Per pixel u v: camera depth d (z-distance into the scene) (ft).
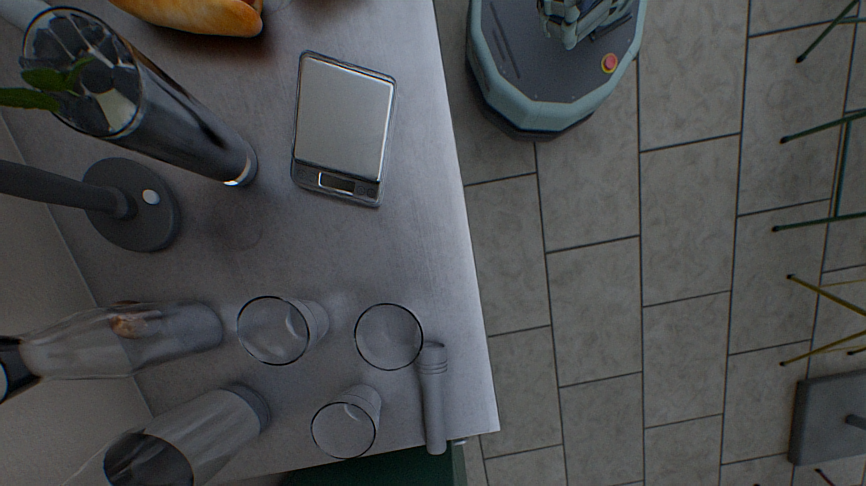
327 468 2.284
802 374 4.876
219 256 1.283
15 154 1.141
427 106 1.180
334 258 1.308
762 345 4.705
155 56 1.097
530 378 4.654
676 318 4.519
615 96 3.733
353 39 1.113
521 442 4.941
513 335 4.462
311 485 2.108
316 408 1.485
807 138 3.965
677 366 4.724
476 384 1.495
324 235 1.282
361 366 1.441
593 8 0.883
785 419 5.082
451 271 1.347
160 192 1.173
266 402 1.464
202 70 1.115
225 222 1.250
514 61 2.917
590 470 5.151
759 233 4.256
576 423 4.899
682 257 4.286
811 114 3.894
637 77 3.694
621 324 4.501
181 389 1.426
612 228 4.135
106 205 1.077
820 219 3.882
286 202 1.242
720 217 4.170
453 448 2.397
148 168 1.180
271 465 1.555
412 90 1.163
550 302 4.367
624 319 4.484
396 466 2.140
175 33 1.083
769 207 4.171
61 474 1.100
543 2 0.918
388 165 1.226
